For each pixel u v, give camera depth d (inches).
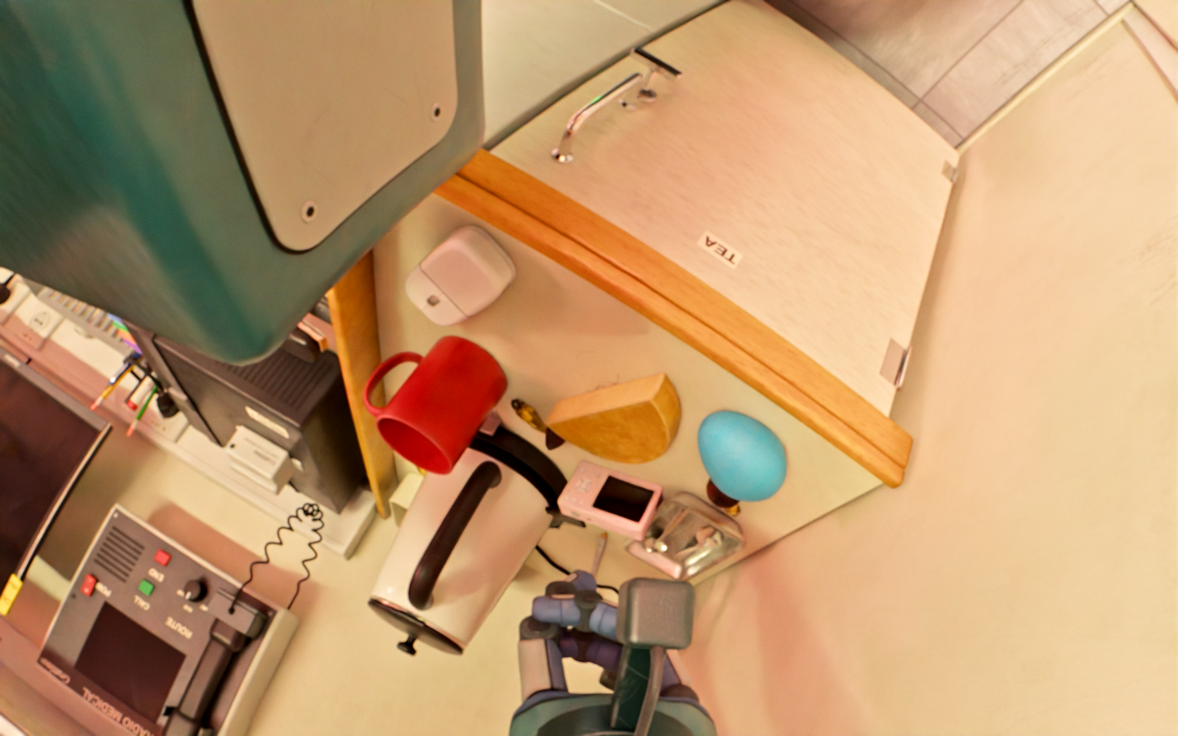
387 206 3.26
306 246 2.70
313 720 29.12
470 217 12.66
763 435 16.15
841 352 18.05
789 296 17.43
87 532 22.65
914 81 26.35
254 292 2.53
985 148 25.61
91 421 18.98
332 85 2.09
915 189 23.14
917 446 17.22
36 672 19.43
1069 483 10.87
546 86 14.39
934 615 12.86
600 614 9.65
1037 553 10.87
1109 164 14.23
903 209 22.12
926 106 27.57
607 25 16.22
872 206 20.99
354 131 2.49
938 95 26.66
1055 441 11.78
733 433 15.84
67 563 21.69
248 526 28.64
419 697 32.61
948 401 16.81
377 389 21.28
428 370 16.76
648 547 27.02
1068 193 15.82
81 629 19.56
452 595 21.17
